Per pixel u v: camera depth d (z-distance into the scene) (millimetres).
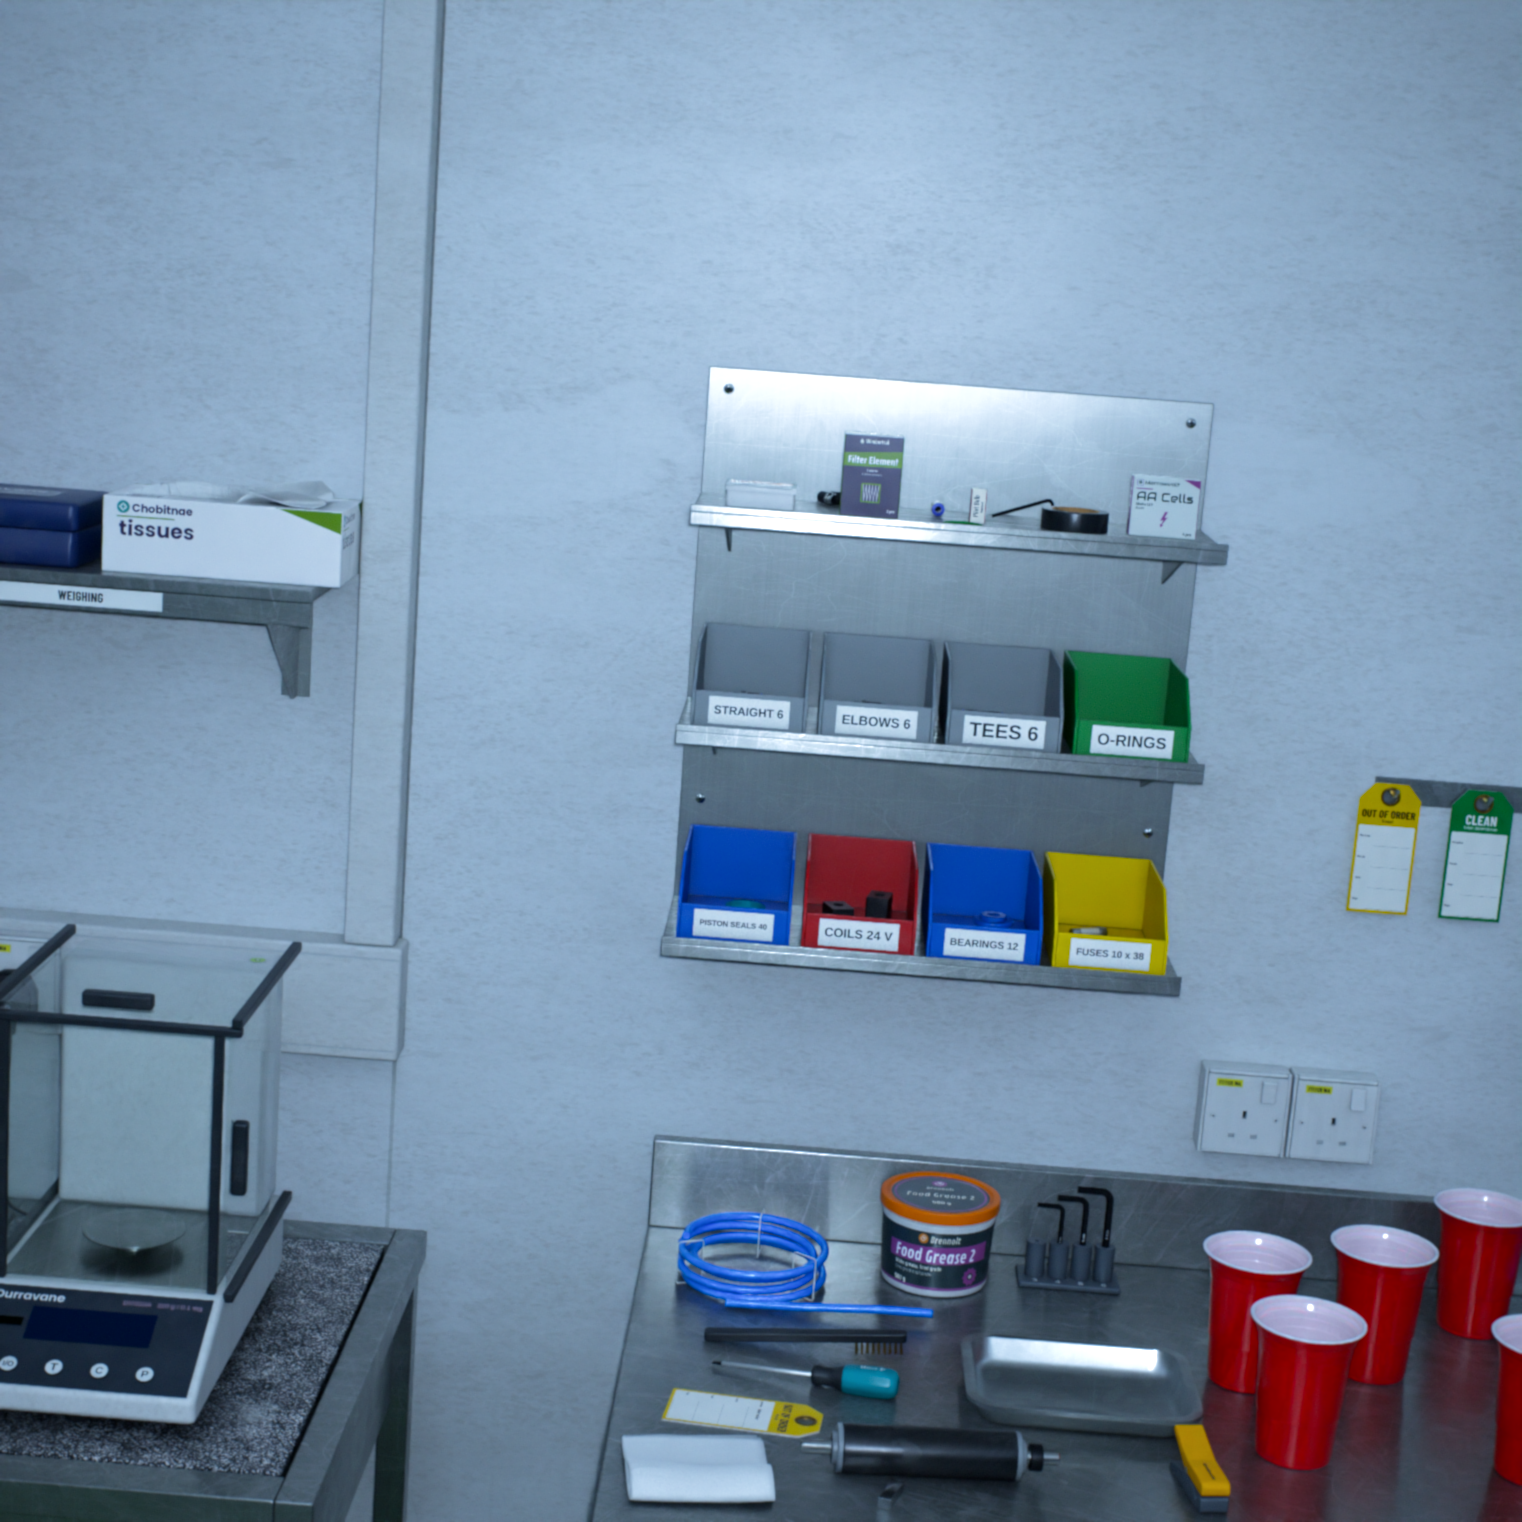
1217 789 2520
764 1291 2371
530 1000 2585
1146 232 2419
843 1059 2586
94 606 2347
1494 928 2538
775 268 2436
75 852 2570
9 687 2539
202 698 2535
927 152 2411
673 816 2543
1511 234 2408
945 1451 2049
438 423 2475
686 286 2442
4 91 2427
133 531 2359
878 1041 2581
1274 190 2407
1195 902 2543
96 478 2496
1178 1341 2364
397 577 2465
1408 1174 2591
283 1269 2451
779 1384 2215
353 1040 2551
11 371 2478
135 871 2572
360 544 2467
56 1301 2162
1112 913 2531
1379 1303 2280
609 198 2428
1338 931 2544
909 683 2493
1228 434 2453
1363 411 2445
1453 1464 2158
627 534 2490
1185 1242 2530
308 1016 2547
